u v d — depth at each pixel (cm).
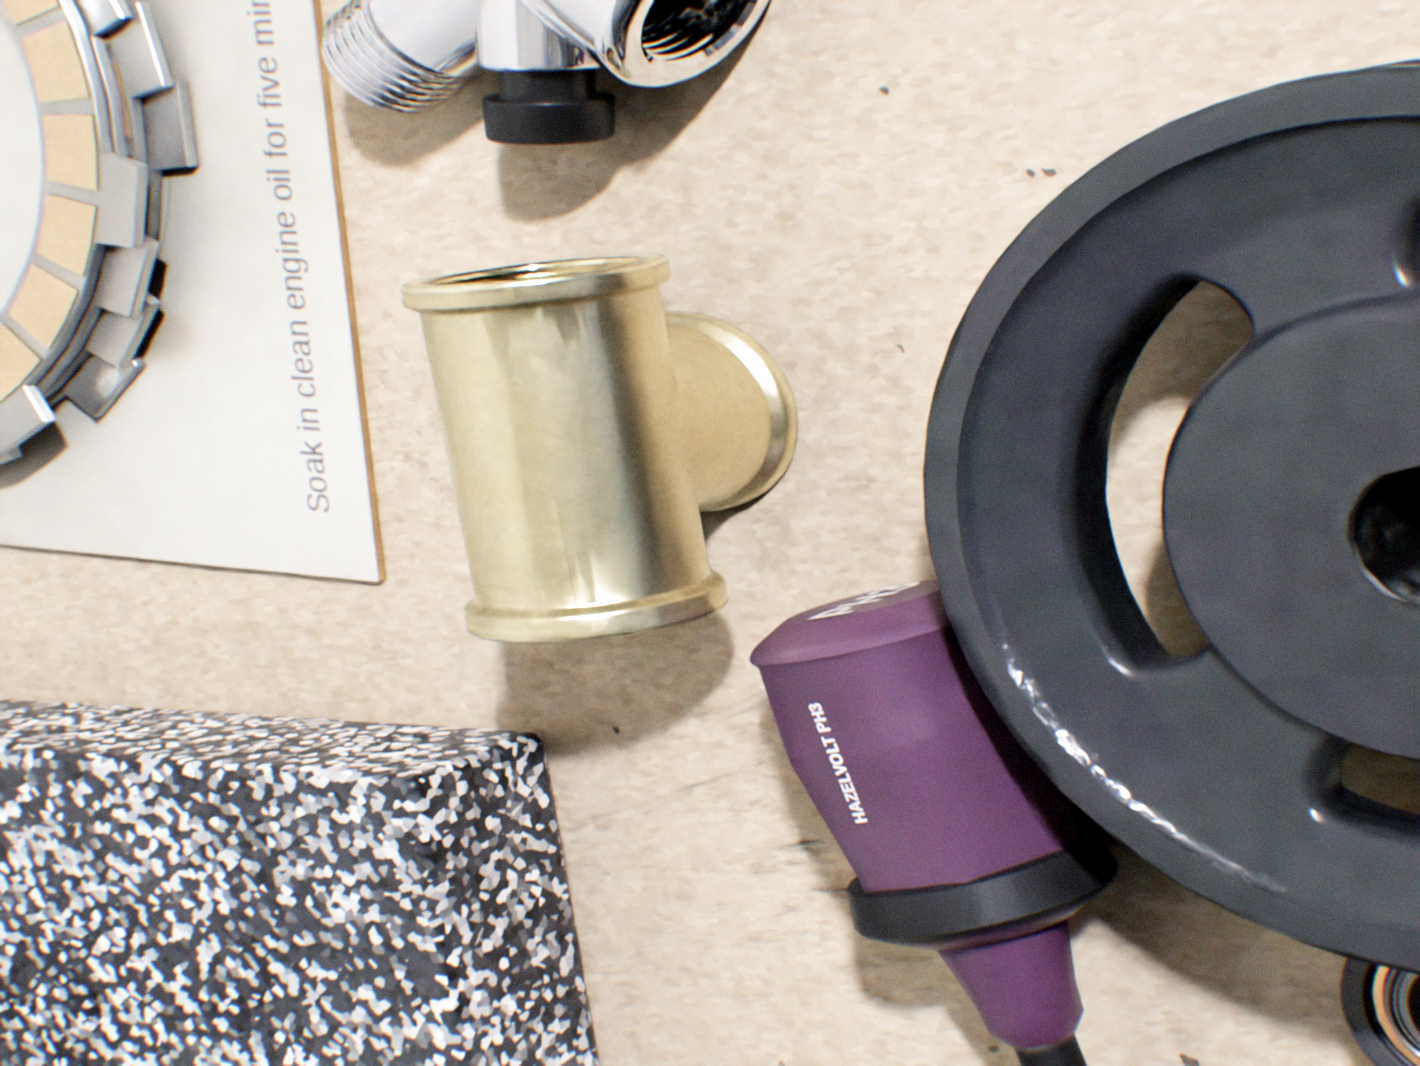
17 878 51.7
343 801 47.2
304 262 48.6
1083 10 40.6
